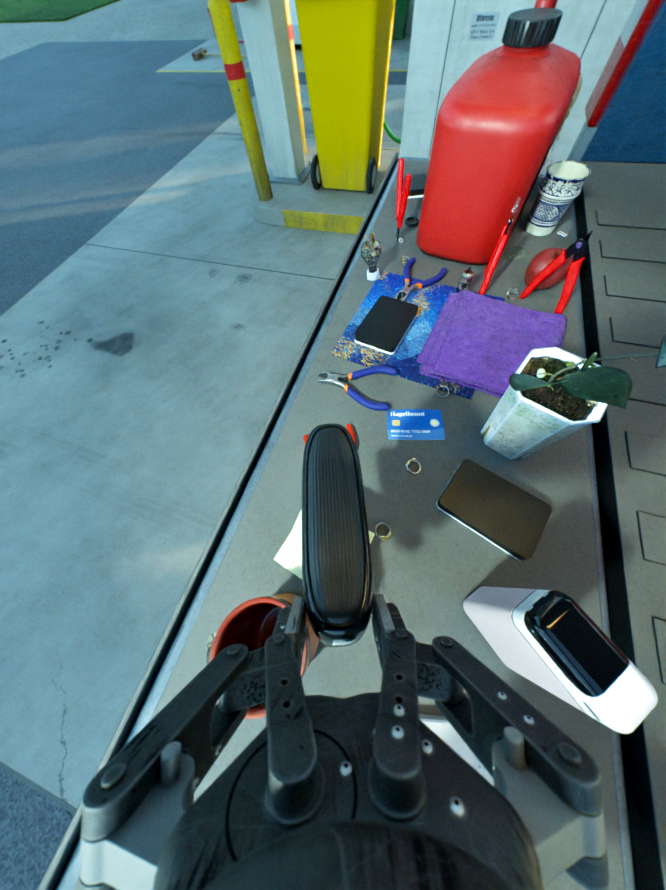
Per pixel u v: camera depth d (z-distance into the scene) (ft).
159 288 6.645
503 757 0.276
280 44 5.927
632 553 1.117
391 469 1.326
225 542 1.238
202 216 8.006
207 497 4.255
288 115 6.722
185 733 0.292
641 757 0.888
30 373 5.665
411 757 0.232
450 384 1.509
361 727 0.286
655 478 1.241
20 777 3.009
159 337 5.896
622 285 1.767
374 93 5.839
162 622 3.556
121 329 6.084
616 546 1.154
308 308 5.999
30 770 3.029
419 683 0.390
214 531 1.243
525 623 0.652
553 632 0.611
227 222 7.775
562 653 0.598
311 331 1.758
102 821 0.226
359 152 6.533
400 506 1.246
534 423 1.035
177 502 4.251
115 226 8.061
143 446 4.731
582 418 0.986
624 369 1.490
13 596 3.812
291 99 6.689
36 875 2.703
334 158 6.769
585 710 0.616
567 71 1.427
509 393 1.057
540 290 1.797
